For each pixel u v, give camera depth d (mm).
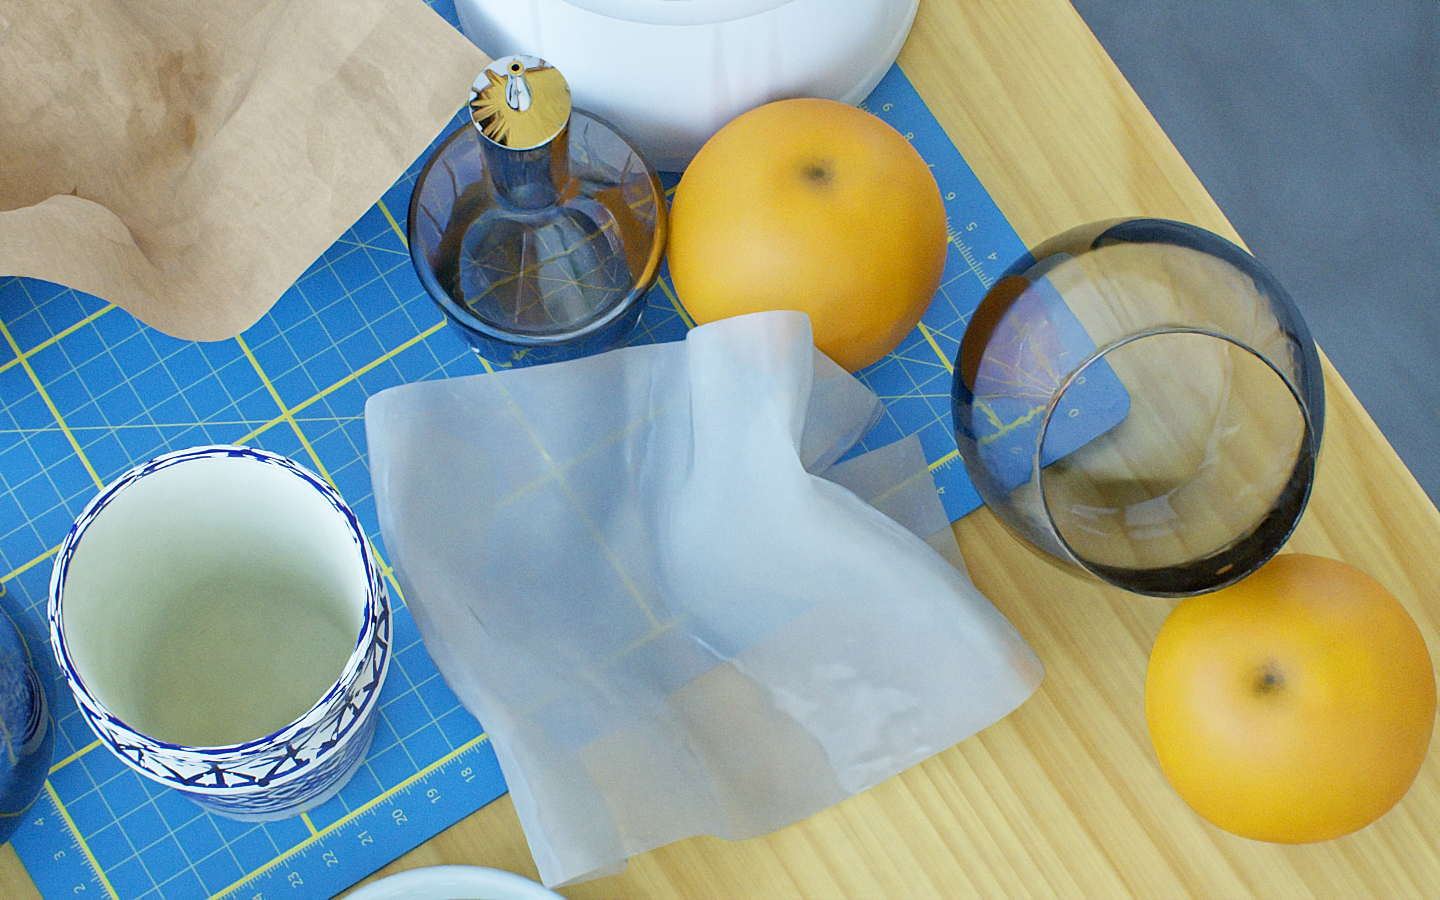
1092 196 1121
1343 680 1009
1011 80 1131
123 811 1069
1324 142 2007
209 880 1063
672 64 1056
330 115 1088
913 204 1057
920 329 1107
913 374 1103
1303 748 1009
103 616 1017
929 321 1108
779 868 1065
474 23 1111
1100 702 1077
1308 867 1063
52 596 981
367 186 1076
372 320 1110
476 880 1041
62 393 1105
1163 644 1035
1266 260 1989
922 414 1100
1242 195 1999
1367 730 1010
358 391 1104
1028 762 1072
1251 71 2019
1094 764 1072
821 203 1047
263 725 1069
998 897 1062
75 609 993
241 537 1037
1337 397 1102
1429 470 1955
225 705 1071
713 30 1037
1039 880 1063
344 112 1087
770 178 1050
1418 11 2027
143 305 1060
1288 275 1986
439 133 1075
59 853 1066
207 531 1031
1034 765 1072
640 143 1107
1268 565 1032
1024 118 1128
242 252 1084
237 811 1046
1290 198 1998
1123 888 1062
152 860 1065
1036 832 1067
